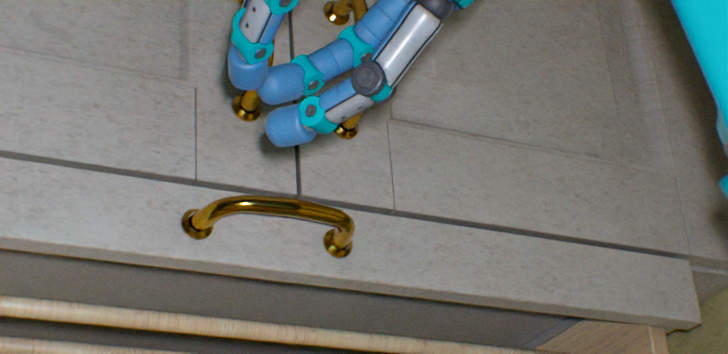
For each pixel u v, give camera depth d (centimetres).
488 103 91.7
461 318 101.7
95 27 79.0
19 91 74.0
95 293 91.4
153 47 80.5
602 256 88.7
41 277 88.1
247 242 75.8
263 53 51.2
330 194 80.8
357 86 50.5
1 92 73.4
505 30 95.9
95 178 73.1
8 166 70.9
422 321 101.7
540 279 85.1
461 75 91.5
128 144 75.7
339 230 76.2
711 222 96.2
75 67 76.5
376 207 82.2
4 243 69.6
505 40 95.4
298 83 54.5
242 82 52.1
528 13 98.0
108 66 77.9
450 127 89.5
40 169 71.7
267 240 76.5
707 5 43.1
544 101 94.2
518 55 95.2
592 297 86.5
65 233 70.6
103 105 76.2
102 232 71.7
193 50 81.4
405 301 97.4
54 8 78.1
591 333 96.5
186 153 77.3
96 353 81.1
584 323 97.5
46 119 73.9
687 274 91.8
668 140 98.4
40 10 77.7
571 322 102.5
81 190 72.3
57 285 89.6
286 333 80.2
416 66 90.3
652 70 101.6
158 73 80.1
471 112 90.8
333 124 51.9
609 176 93.5
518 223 87.1
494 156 89.0
